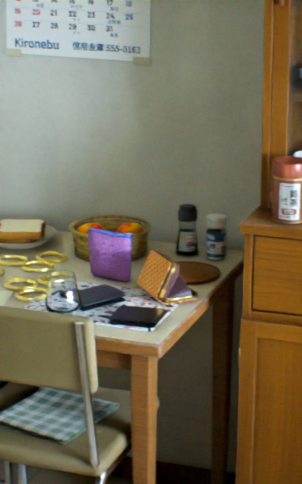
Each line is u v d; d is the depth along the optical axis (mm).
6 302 2890
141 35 3260
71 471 2679
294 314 2822
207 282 3024
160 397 3531
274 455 2907
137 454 2776
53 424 2803
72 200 3459
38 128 3436
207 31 3198
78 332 2524
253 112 3215
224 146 3267
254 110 3213
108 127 3364
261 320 2832
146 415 2740
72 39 3329
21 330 2577
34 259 3202
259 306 2834
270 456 2911
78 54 3335
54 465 2686
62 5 3312
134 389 2732
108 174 3401
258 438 2909
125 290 2966
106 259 3030
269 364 2849
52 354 2575
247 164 3258
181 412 3521
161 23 3235
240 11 3154
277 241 2778
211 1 3173
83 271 3110
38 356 2588
